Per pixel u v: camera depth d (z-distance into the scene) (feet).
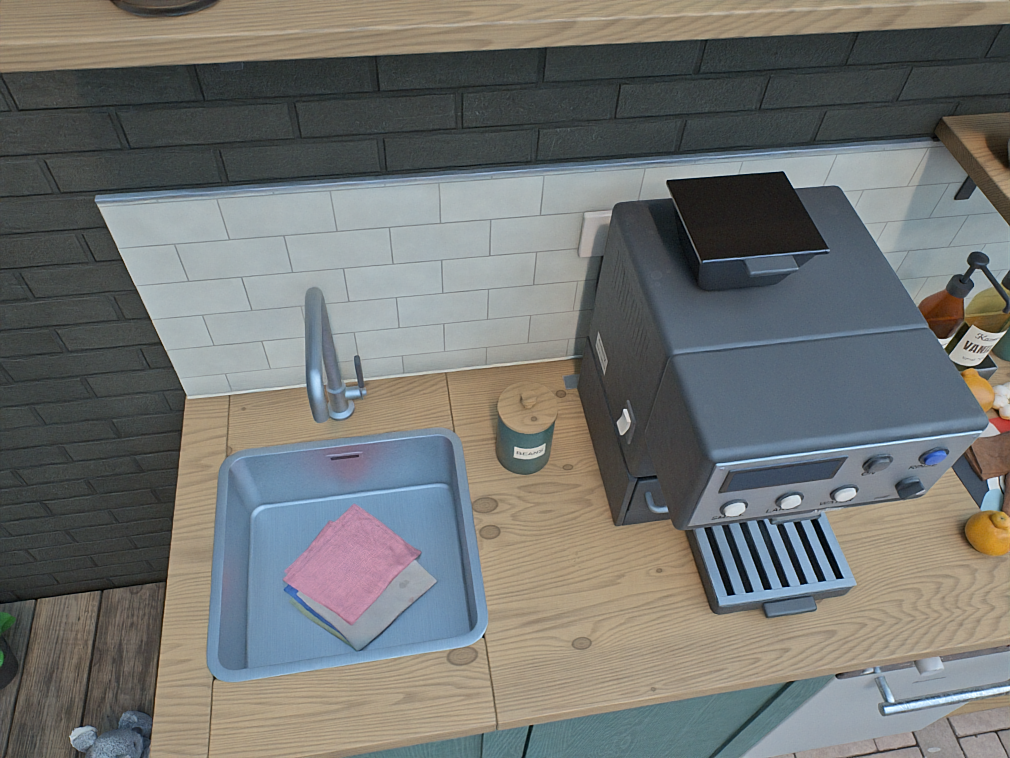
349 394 4.418
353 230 3.796
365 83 3.242
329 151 3.467
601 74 3.394
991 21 2.648
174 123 3.240
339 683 3.634
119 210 3.486
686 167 3.838
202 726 3.496
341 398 4.400
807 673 3.789
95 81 3.048
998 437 4.570
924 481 3.205
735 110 3.662
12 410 4.447
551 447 4.468
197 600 3.839
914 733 6.508
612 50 3.314
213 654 3.679
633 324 3.464
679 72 3.452
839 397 2.961
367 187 3.612
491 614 3.864
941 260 4.742
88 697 5.668
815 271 3.369
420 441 4.501
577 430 4.547
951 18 2.612
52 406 4.477
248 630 4.295
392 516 4.753
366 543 4.586
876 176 4.102
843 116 3.797
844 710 5.078
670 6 2.461
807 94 3.660
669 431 3.137
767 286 3.301
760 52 3.442
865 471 3.039
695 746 5.224
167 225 3.592
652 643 3.814
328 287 4.064
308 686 3.619
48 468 4.924
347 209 3.691
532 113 3.489
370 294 4.155
